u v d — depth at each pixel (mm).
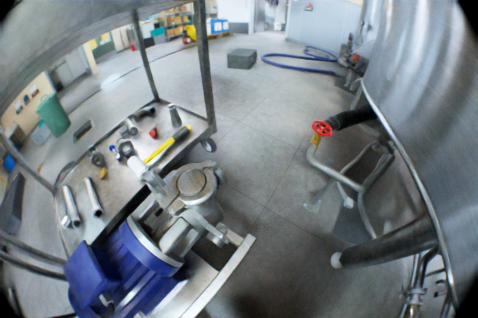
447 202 66
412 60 114
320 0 2011
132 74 1830
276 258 485
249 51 1588
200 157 789
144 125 722
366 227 495
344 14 1937
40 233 365
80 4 79
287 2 4210
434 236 87
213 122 668
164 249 212
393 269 340
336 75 1722
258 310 360
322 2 2025
